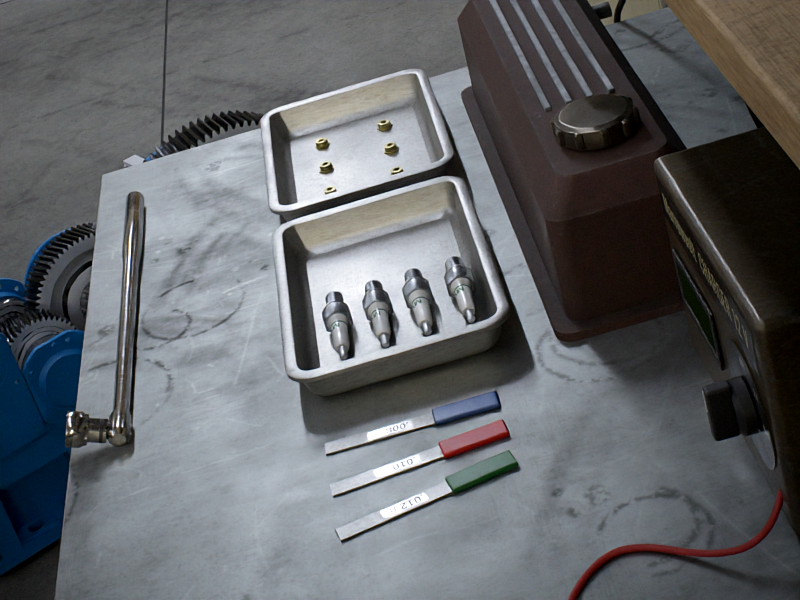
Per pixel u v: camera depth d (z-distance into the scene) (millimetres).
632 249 1082
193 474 1081
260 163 1484
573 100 1174
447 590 913
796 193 898
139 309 1303
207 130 2700
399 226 1293
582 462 979
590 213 1070
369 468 1033
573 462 981
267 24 4389
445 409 1059
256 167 1479
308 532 993
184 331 1252
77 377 2511
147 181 1519
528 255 1196
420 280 1175
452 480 992
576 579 892
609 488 951
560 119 1113
